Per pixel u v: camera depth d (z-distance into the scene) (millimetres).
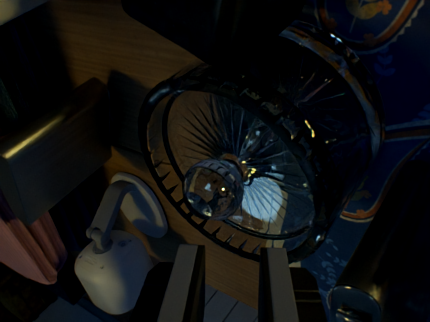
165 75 311
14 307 3538
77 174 365
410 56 203
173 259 472
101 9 311
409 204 206
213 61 183
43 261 444
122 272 396
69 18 339
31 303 3588
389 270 182
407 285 205
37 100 393
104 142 373
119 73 341
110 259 398
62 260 475
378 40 208
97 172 461
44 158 313
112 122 367
